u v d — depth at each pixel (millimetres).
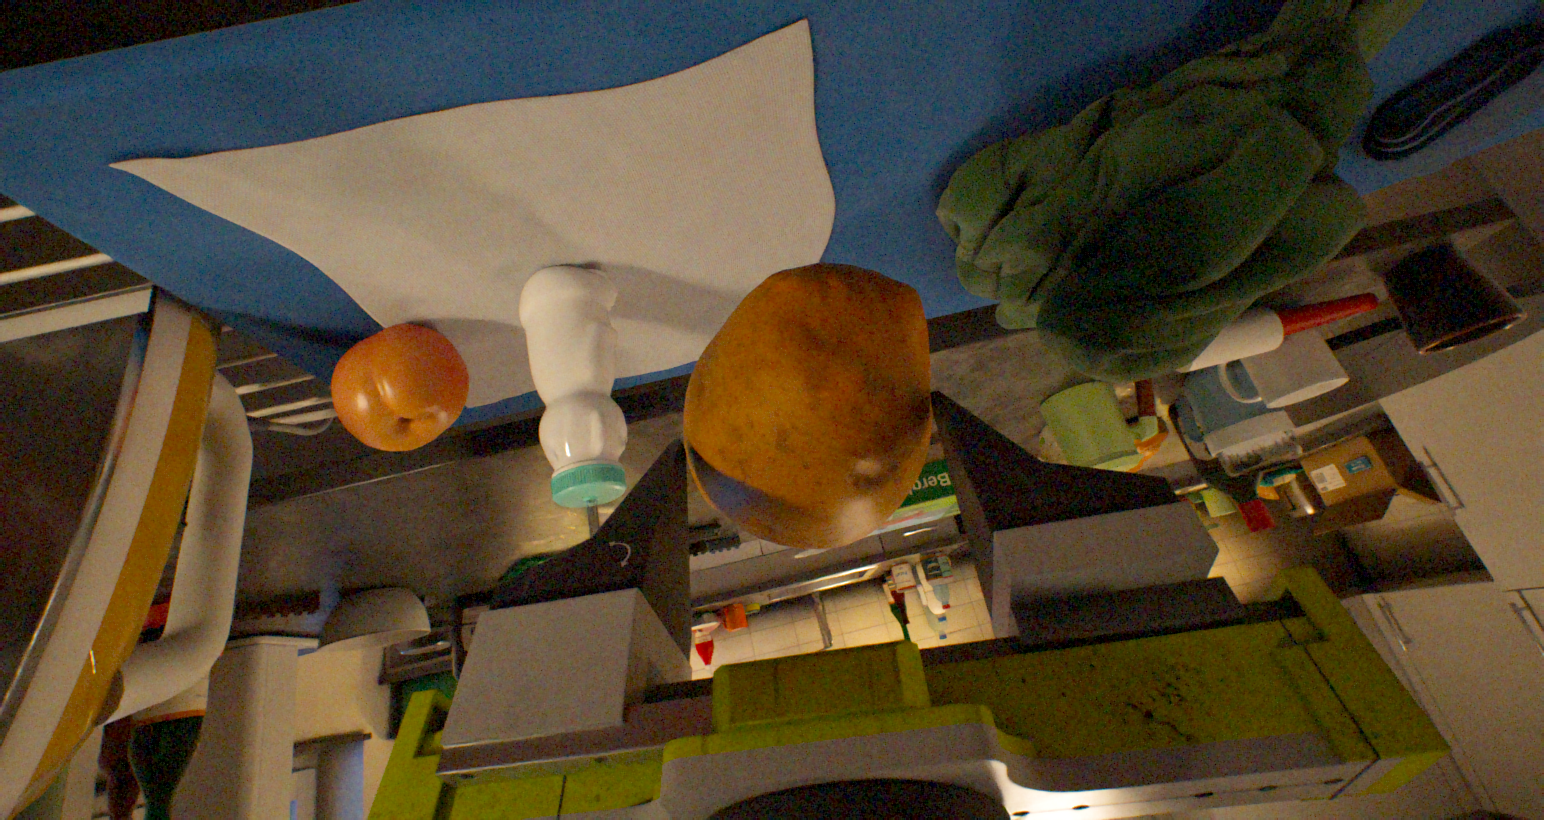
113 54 252
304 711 1930
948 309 600
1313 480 2402
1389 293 724
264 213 321
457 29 260
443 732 125
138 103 258
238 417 455
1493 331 694
